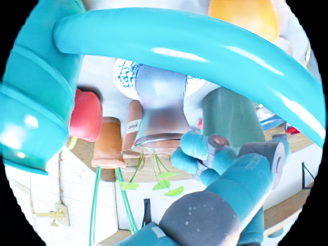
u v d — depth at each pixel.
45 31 0.059
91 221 0.212
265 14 0.060
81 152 0.339
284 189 0.417
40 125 0.061
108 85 0.215
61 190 0.530
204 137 0.075
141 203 0.502
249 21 0.068
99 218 0.484
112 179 0.492
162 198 0.500
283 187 0.422
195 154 0.075
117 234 0.403
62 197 0.526
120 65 0.153
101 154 0.280
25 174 0.603
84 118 0.186
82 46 0.058
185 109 0.312
